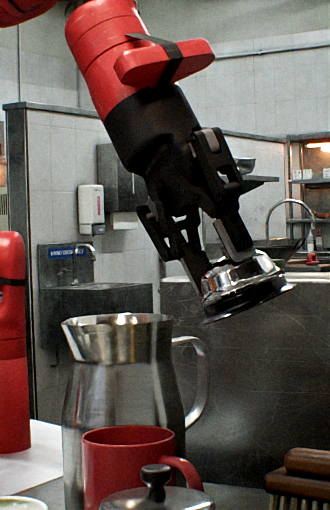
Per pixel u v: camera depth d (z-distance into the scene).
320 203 8.400
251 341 1.078
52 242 4.423
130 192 4.778
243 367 1.084
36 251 4.320
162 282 1.135
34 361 4.292
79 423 0.879
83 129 4.645
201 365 0.987
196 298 1.112
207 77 8.969
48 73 9.312
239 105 8.810
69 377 0.907
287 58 8.545
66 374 4.497
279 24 8.571
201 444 1.115
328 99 8.361
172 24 9.141
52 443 1.472
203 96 8.998
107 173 4.709
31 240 4.290
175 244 0.826
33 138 4.311
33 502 0.879
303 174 8.137
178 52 0.780
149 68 0.772
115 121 0.811
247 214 6.188
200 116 9.023
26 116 4.267
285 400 1.058
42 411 4.335
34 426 1.603
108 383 0.872
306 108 8.471
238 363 1.087
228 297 0.766
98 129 4.754
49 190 4.408
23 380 1.430
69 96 9.607
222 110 8.901
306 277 1.062
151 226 0.853
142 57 0.765
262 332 1.070
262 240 6.324
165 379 0.893
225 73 8.871
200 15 8.982
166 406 0.885
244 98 8.781
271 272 0.768
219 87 8.908
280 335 1.059
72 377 0.899
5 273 1.399
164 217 0.821
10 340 1.411
